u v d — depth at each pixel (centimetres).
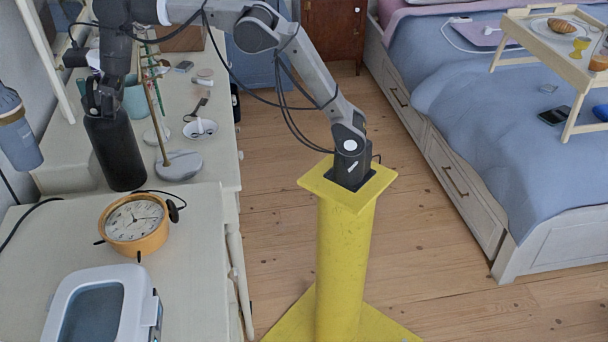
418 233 192.9
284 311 164.0
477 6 240.0
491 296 168.5
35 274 75.2
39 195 105.7
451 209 204.0
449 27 222.2
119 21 77.3
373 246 187.4
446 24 225.2
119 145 94.1
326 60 288.6
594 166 142.6
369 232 106.1
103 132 90.8
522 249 158.5
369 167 99.5
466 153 176.5
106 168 97.4
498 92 174.4
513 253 159.3
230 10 74.8
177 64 151.2
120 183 100.0
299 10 267.8
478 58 192.7
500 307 164.9
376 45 278.8
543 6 167.3
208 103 131.9
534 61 183.5
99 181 105.3
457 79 189.1
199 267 76.1
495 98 172.3
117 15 76.7
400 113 252.6
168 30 152.1
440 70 194.3
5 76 97.0
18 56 104.1
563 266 173.3
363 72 305.5
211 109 129.4
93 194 101.9
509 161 152.4
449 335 156.4
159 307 64.2
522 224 148.7
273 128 254.5
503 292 169.9
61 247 79.6
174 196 85.7
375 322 159.0
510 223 155.7
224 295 71.8
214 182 92.8
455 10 236.6
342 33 278.0
